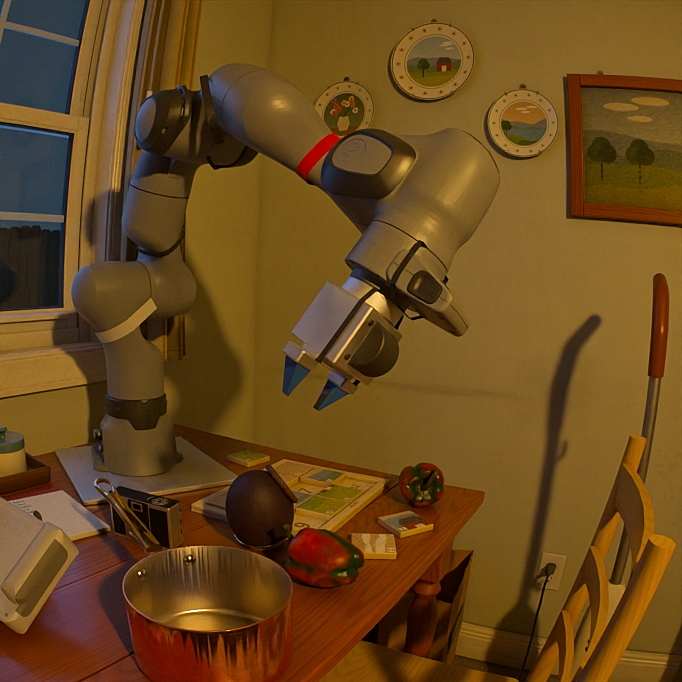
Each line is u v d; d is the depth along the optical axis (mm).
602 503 1283
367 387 1605
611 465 1268
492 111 1332
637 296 1213
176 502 723
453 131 516
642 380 1219
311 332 512
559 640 721
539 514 1372
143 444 972
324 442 1692
